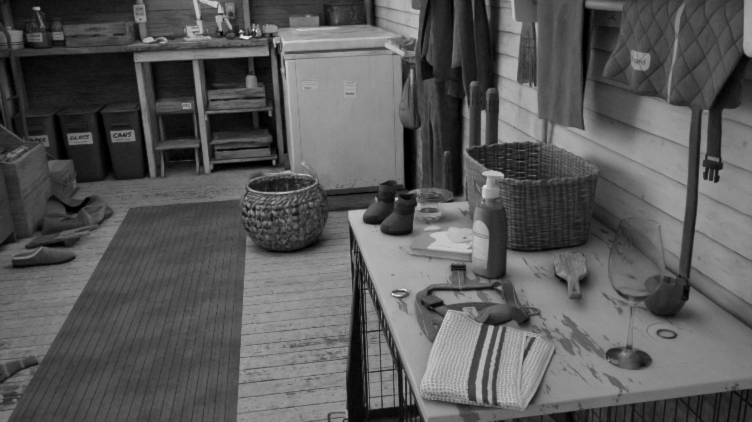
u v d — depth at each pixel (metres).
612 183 1.698
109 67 4.935
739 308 1.254
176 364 2.409
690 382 1.058
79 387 2.293
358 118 3.814
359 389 1.669
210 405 2.168
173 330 2.651
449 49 2.616
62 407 2.187
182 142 4.829
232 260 3.302
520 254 1.562
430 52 2.655
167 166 5.024
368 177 3.923
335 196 3.941
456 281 1.425
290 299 2.882
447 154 2.318
